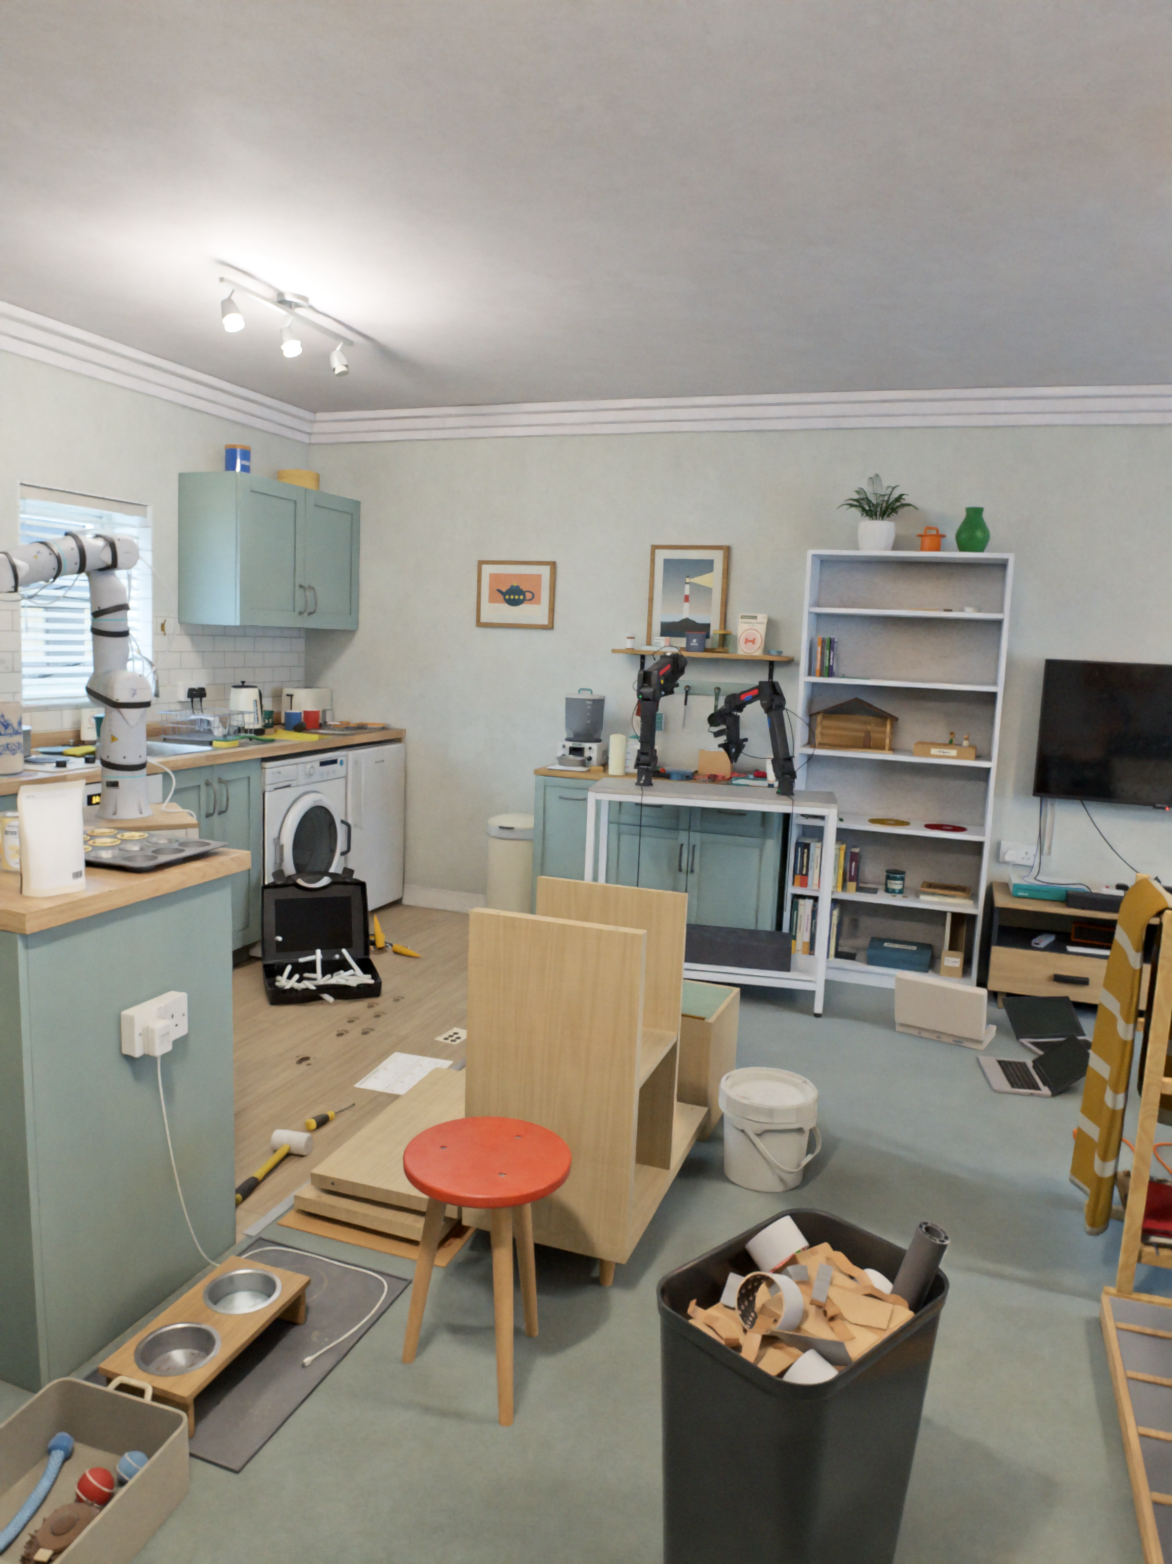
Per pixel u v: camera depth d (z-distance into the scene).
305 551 4.903
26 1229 1.806
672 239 2.807
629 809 4.531
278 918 4.292
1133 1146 3.011
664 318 3.509
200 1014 2.192
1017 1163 2.893
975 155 2.230
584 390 4.585
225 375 4.525
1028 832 4.407
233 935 4.208
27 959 1.756
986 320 3.352
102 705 3.044
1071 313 3.231
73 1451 1.716
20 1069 1.765
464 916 5.273
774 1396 1.289
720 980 4.069
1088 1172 2.487
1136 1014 2.256
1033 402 4.174
